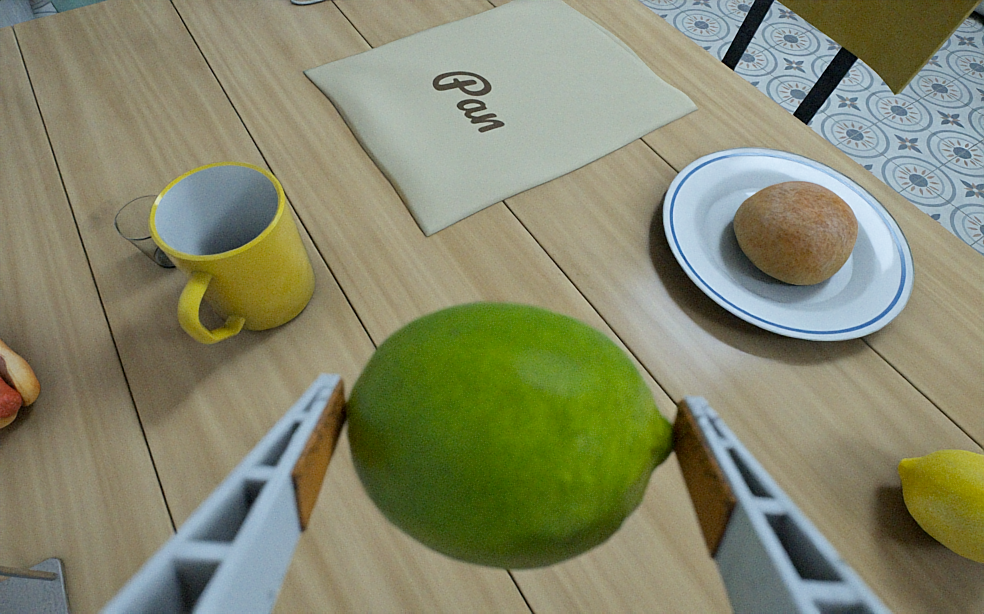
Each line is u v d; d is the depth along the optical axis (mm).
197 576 75
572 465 92
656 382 385
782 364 393
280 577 88
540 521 93
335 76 540
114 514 326
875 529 335
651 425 105
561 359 99
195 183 352
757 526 82
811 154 510
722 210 464
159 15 594
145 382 371
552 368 97
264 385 372
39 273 414
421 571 315
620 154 502
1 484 333
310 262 405
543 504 92
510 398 93
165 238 334
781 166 479
